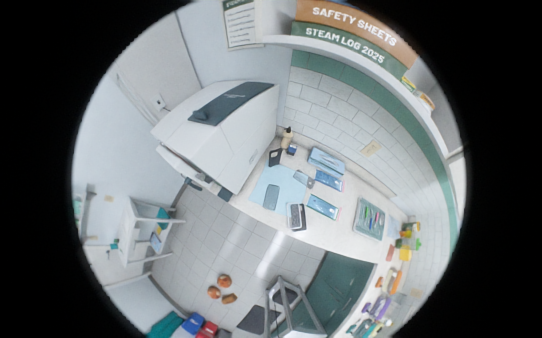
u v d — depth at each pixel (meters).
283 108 0.495
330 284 0.662
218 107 0.228
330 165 0.567
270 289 0.882
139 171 0.602
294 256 1.151
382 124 0.248
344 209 0.525
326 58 0.168
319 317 0.395
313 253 1.158
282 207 0.528
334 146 0.544
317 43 0.062
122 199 0.417
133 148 0.453
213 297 0.756
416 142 0.150
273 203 0.536
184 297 0.710
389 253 0.355
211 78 0.409
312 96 0.352
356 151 0.470
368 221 0.484
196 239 1.176
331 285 0.641
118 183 0.355
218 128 0.206
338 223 0.495
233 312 0.734
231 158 0.328
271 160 0.539
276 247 1.200
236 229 1.275
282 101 0.454
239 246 1.190
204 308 0.688
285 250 1.184
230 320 0.643
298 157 0.650
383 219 0.437
